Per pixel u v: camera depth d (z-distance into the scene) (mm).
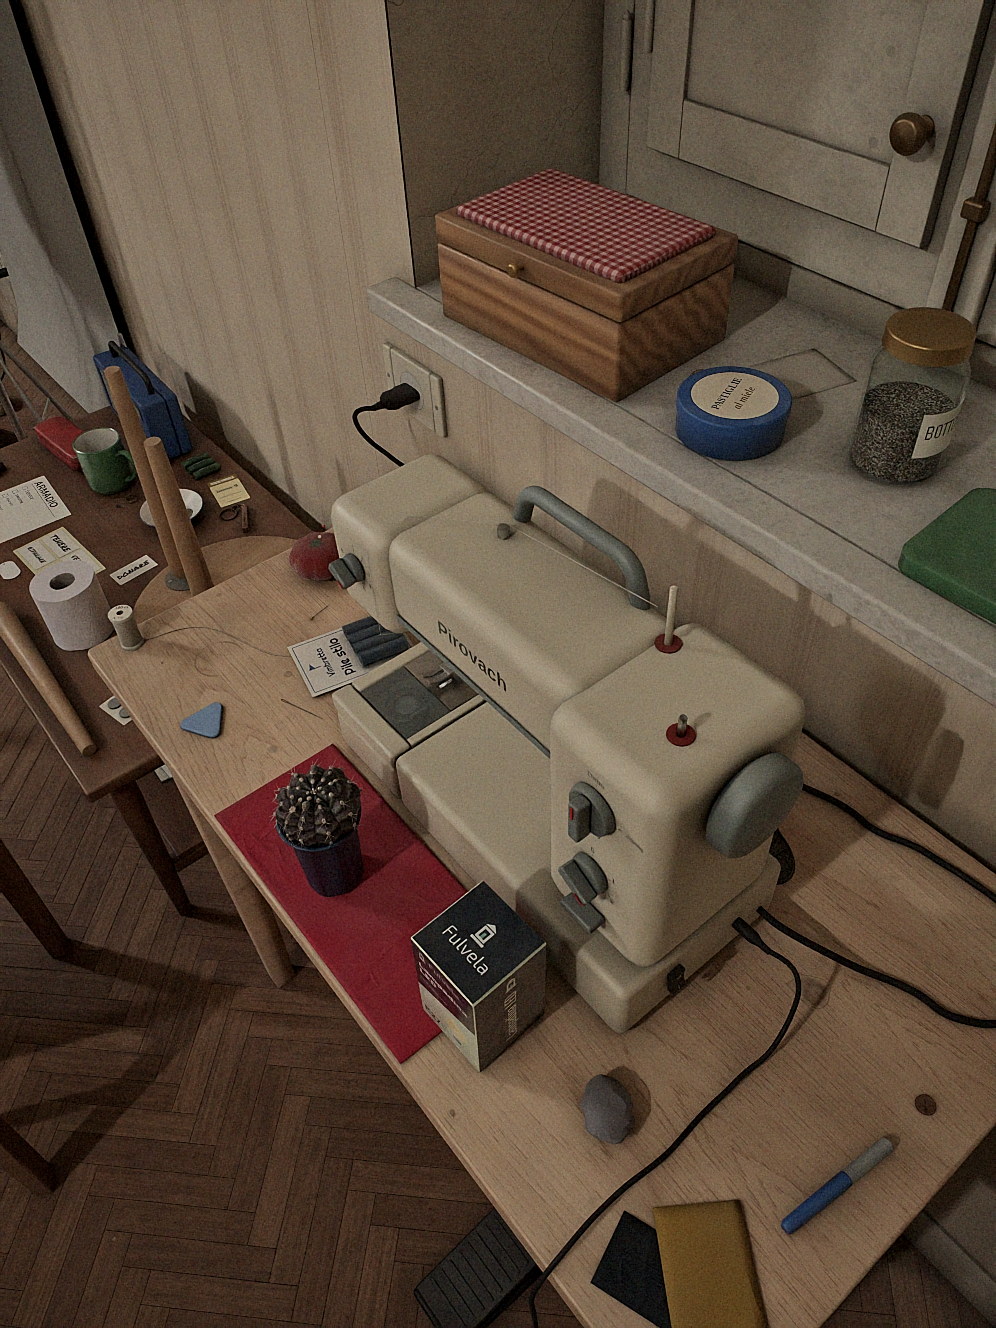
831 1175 706
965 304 941
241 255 1512
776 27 957
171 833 1641
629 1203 699
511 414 1141
